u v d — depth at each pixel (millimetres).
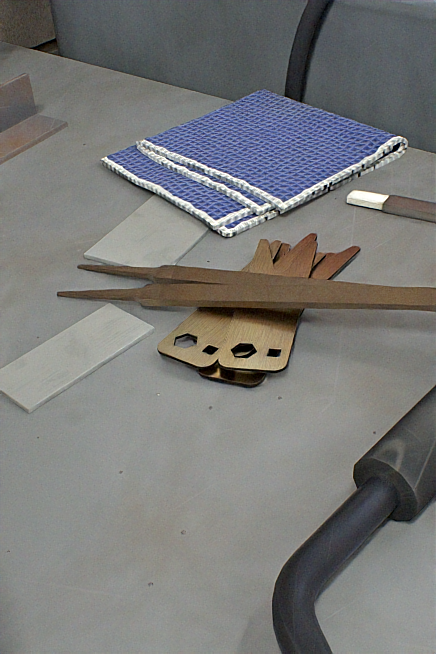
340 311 537
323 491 427
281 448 451
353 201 629
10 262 610
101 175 699
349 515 382
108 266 588
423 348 504
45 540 417
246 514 419
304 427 462
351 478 432
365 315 532
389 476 395
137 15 879
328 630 368
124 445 462
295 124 715
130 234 620
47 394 494
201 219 619
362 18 720
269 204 625
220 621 375
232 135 709
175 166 679
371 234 601
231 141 700
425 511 412
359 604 376
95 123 776
